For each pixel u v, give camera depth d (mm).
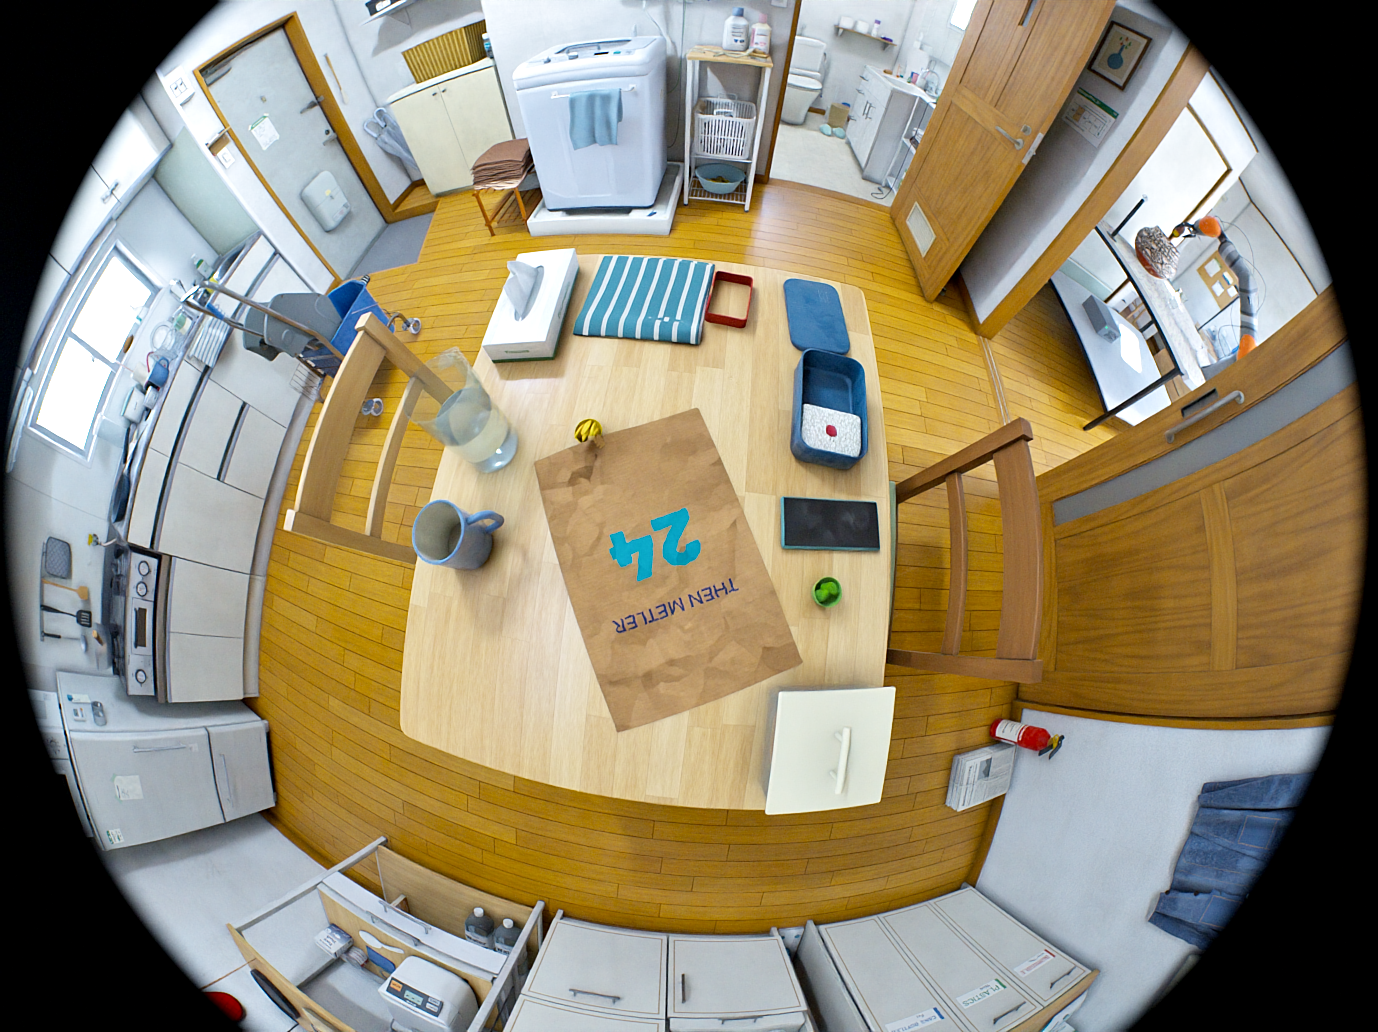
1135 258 905
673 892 883
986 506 1272
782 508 513
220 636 769
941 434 1349
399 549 654
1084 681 746
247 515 980
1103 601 750
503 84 1108
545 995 407
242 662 882
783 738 370
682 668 462
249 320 667
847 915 829
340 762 923
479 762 414
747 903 867
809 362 569
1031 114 494
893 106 1296
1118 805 390
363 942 359
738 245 1597
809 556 505
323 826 803
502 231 1640
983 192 936
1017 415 1403
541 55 820
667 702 450
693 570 496
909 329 1495
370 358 537
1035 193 856
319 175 1047
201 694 583
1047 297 1726
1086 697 714
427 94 1016
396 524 1202
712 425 552
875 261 1621
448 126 1282
